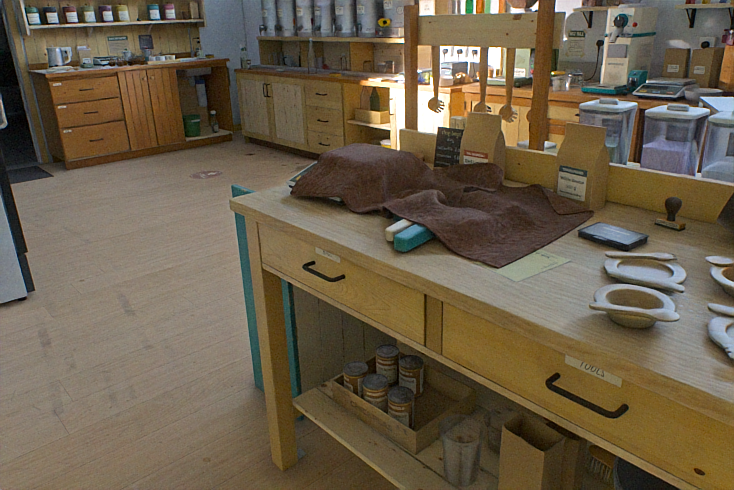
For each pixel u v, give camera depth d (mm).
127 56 6088
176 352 2523
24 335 2704
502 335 997
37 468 1895
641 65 3389
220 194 4728
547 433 1320
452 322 1081
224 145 6504
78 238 3884
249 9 6860
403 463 1542
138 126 5934
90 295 3074
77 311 2909
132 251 3635
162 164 5761
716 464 773
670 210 1231
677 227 1229
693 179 1270
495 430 1650
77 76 5469
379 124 4937
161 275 3282
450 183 1608
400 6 4757
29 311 2927
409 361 1787
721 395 719
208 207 4418
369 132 5375
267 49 6440
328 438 1982
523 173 1593
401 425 1577
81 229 4049
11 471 1887
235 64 7076
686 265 1072
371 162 1491
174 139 6215
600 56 3911
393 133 4711
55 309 2938
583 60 4006
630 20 3266
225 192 4777
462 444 1602
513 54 1666
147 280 3225
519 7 3768
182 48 6591
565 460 1388
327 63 6021
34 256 3612
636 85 3281
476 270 1083
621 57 3342
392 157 1534
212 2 6698
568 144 1381
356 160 1515
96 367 2435
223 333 2660
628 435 863
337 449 1931
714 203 1251
